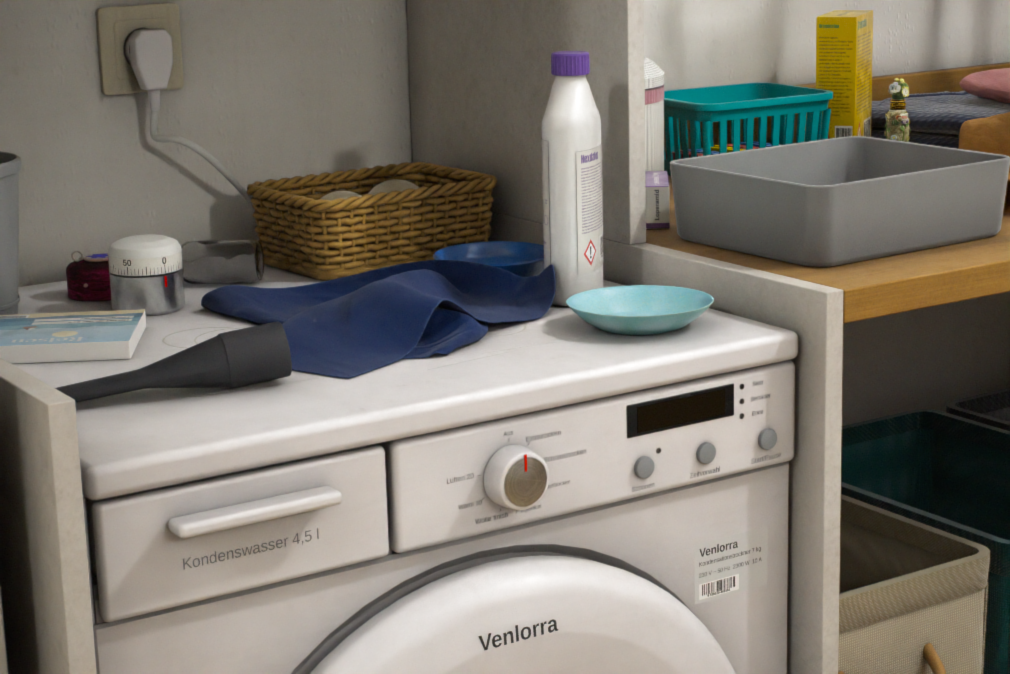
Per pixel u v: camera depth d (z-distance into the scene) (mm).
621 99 1729
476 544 1444
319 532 1358
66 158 1848
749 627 1610
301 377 1462
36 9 1807
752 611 1608
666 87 2218
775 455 1580
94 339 1531
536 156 1855
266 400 1402
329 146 1998
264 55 1940
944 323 2530
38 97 1823
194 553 1308
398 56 2023
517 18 1847
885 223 1655
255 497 1326
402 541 1399
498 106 1897
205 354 1412
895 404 2508
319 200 1771
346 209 1780
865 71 2198
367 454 1369
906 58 2410
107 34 1838
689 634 1516
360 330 1534
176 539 1299
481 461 1424
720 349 1525
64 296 1764
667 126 2099
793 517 1616
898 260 1655
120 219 1889
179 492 1295
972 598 1858
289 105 1965
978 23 2467
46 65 1821
